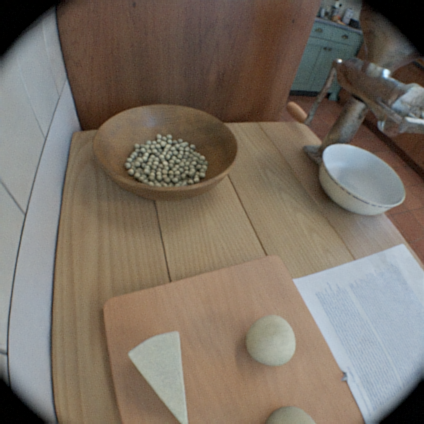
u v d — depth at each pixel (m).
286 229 0.389
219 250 0.346
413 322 0.307
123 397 0.202
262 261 0.319
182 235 0.353
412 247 1.484
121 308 0.256
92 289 0.284
